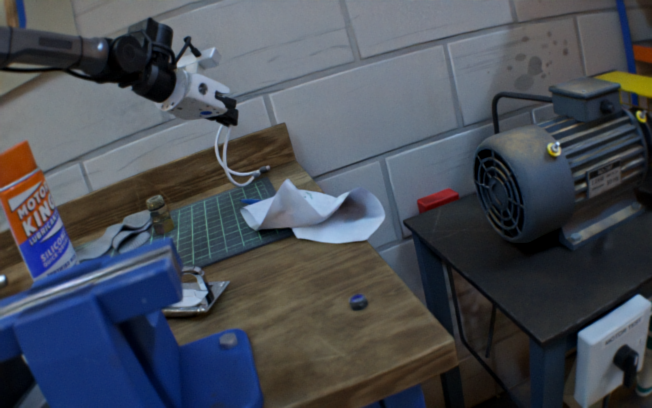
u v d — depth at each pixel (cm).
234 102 85.2
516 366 145.1
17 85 83.7
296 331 49.5
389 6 101.8
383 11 101.8
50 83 87.1
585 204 76.8
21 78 83.6
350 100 106.0
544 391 65.6
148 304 31.5
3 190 57.0
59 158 92.3
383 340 44.9
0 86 82.3
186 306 56.5
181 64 84.2
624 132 75.9
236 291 60.1
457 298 130.0
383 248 119.2
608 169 74.4
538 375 66.0
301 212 67.4
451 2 105.0
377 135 110.1
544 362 63.4
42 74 85.9
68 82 88.3
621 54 122.2
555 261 75.8
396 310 48.6
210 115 85.3
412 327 45.5
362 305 50.0
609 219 79.4
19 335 28.4
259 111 101.6
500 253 82.7
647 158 76.8
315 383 41.7
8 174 56.8
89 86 90.0
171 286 31.6
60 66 58.8
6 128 86.5
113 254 81.3
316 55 101.2
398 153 112.9
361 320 48.6
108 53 62.8
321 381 41.8
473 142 117.0
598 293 65.2
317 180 109.7
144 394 32.1
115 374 30.0
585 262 72.9
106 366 29.8
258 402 39.7
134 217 92.2
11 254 92.7
